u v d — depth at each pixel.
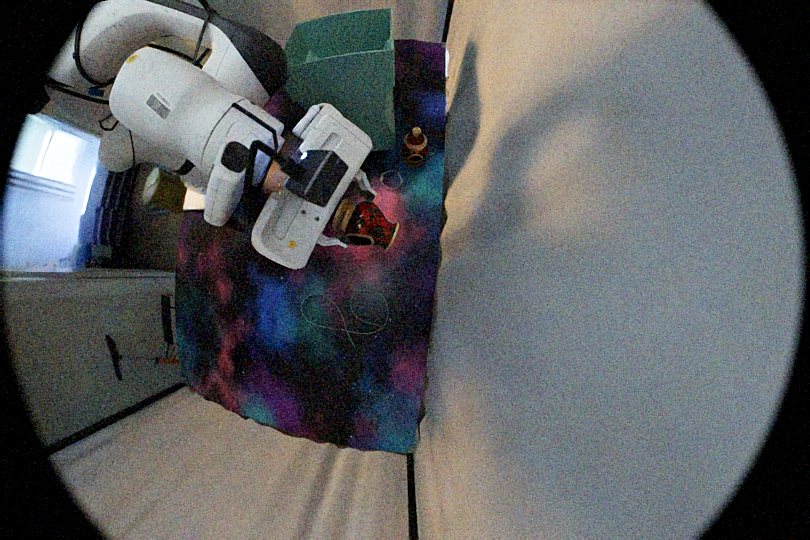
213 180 0.093
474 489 0.126
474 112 0.283
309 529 0.197
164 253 1.237
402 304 0.496
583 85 0.068
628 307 0.053
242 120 0.109
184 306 0.493
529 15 0.090
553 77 0.091
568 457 0.061
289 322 0.493
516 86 0.138
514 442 0.111
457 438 0.205
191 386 0.480
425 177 0.509
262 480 0.285
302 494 0.280
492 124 0.204
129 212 1.259
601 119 0.058
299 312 0.495
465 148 0.358
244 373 0.486
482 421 0.169
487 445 0.145
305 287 0.497
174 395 0.407
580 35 0.052
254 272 0.499
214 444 0.324
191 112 0.080
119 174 0.817
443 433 0.272
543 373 0.098
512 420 0.124
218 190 0.099
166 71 0.050
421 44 0.534
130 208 1.261
